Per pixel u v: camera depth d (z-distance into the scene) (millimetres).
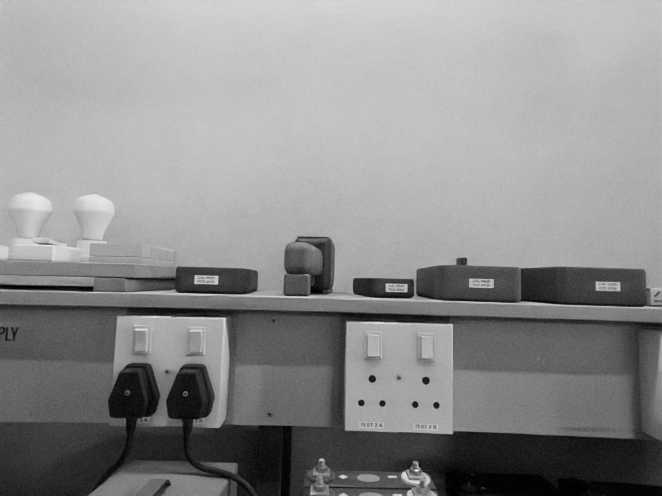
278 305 523
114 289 531
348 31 834
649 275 803
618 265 804
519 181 814
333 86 826
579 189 814
